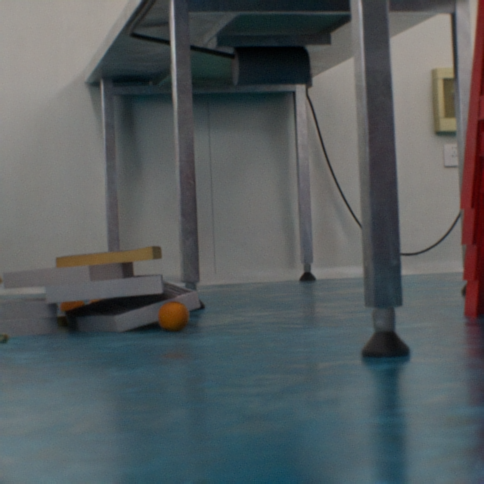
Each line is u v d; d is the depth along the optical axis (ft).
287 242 15.342
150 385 4.435
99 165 14.885
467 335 5.955
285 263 15.334
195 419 3.522
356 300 9.769
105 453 2.994
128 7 10.704
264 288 13.115
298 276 15.329
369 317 7.640
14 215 14.675
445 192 15.766
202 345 6.097
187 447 3.037
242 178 15.236
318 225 15.424
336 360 5.047
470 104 7.328
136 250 7.592
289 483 2.525
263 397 3.955
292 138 15.368
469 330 6.252
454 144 15.767
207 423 3.433
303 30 11.655
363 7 5.080
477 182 7.206
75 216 14.821
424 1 9.967
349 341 5.942
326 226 15.444
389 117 5.097
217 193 15.171
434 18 15.763
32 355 5.913
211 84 14.772
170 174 15.057
